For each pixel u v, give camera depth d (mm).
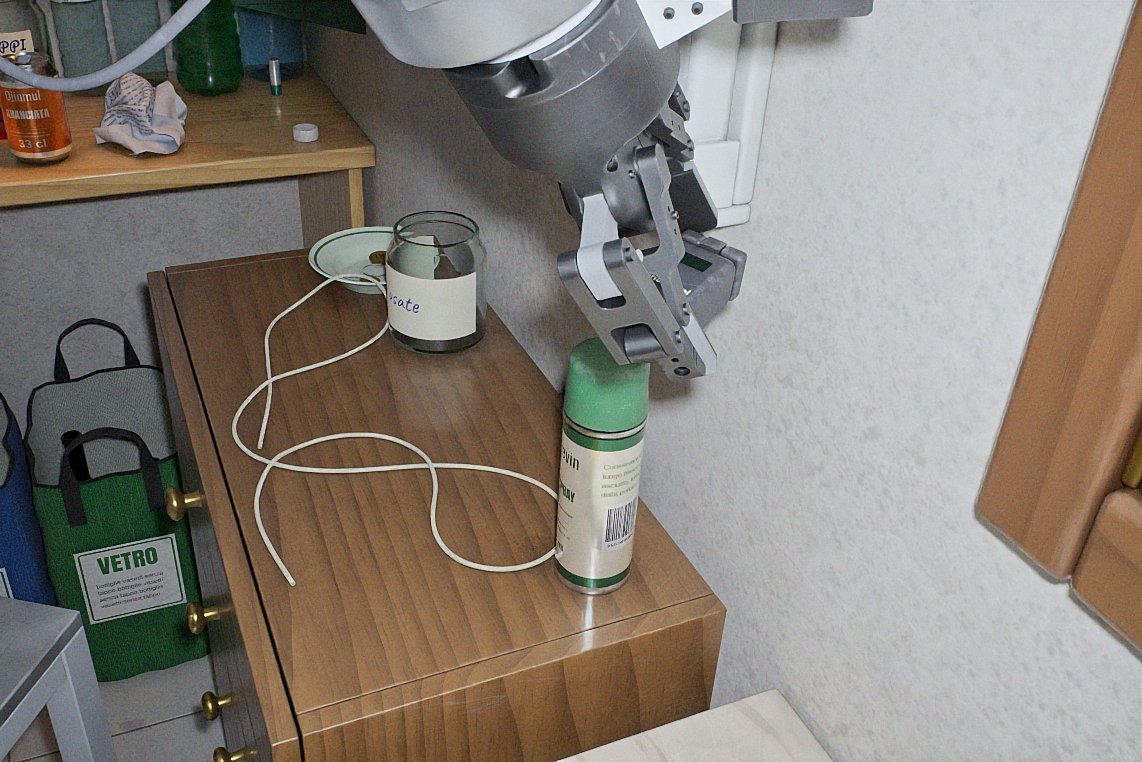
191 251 1719
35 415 1665
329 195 1512
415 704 616
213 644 1190
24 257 1619
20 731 829
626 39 345
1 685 815
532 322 958
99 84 367
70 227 1624
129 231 1663
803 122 550
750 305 626
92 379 1694
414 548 725
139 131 1318
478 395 886
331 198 1503
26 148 1227
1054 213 416
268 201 1729
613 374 612
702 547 735
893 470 533
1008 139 430
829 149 535
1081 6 389
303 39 1625
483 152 996
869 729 592
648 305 378
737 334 645
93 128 1296
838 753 625
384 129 1303
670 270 405
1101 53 385
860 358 542
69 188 1228
